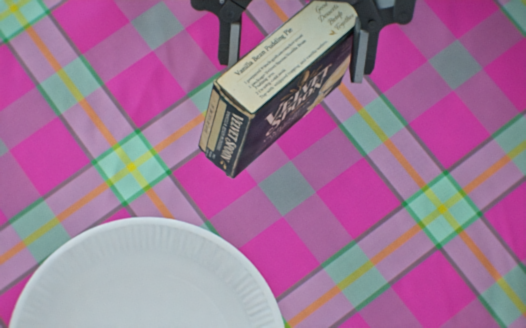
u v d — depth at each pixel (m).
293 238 0.965
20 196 0.973
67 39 1.017
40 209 0.970
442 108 1.001
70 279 0.947
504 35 1.023
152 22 1.023
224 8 0.681
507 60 1.015
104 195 0.974
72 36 1.018
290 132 0.993
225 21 0.686
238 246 0.962
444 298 0.950
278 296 0.950
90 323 0.940
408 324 0.944
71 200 0.973
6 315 0.942
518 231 0.968
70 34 1.019
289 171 0.982
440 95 1.005
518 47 1.019
